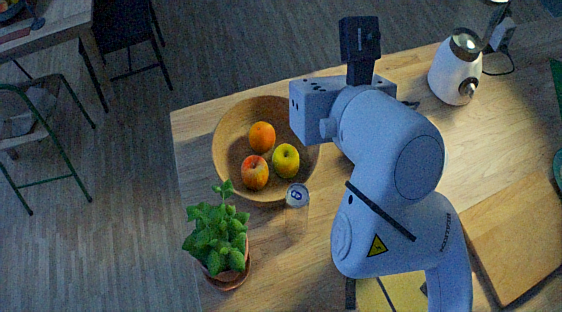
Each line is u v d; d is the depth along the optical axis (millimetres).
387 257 363
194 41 2684
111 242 1937
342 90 459
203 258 792
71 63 2582
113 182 2115
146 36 2114
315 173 1103
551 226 999
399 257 368
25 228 1947
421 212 380
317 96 459
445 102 1230
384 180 347
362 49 427
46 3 1767
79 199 2054
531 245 971
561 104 1261
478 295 928
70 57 2613
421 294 930
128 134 2281
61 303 1758
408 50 1361
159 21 2794
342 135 426
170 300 1803
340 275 958
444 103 1243
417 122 341
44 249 1894
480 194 1076
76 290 1797
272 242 999
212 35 2716
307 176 1066
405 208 370
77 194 2069
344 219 378
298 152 1123
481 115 1223
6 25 1691
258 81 2503
